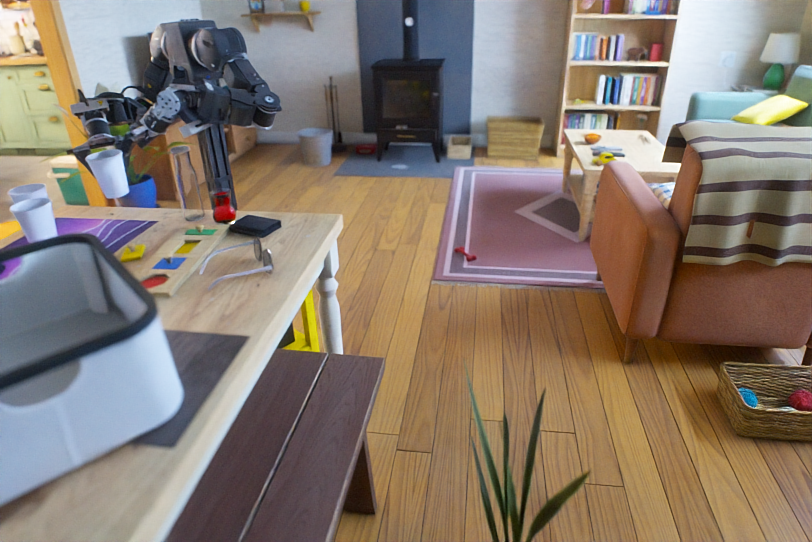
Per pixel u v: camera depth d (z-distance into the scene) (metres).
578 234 3.054
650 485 1.513
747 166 1.537
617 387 1.894
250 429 1.141
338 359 1.354
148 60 3.905
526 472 0.994
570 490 0.787
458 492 1.514
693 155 1.660
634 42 4.191
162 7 4.029
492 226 3.180
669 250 1.713
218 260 1.181
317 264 1.210
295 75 4.740
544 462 1.602
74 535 0.576
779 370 1.768
